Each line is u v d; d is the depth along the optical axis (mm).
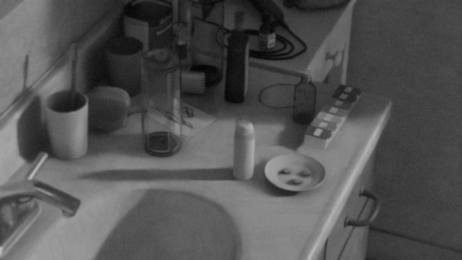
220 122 2007
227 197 1826
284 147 1947
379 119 2024
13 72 1850
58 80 1961
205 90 2094
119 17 2142
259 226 1767
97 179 1858
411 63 2597
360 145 1955
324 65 2402
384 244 2907
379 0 2541
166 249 1874
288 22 2360
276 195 1834
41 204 1800
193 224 1850
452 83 2584
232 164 1902
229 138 1966
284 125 2003
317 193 1841
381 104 2067
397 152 2746
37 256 1719
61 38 1984
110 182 1852
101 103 1926
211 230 1827
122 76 2033
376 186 2826
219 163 1904
